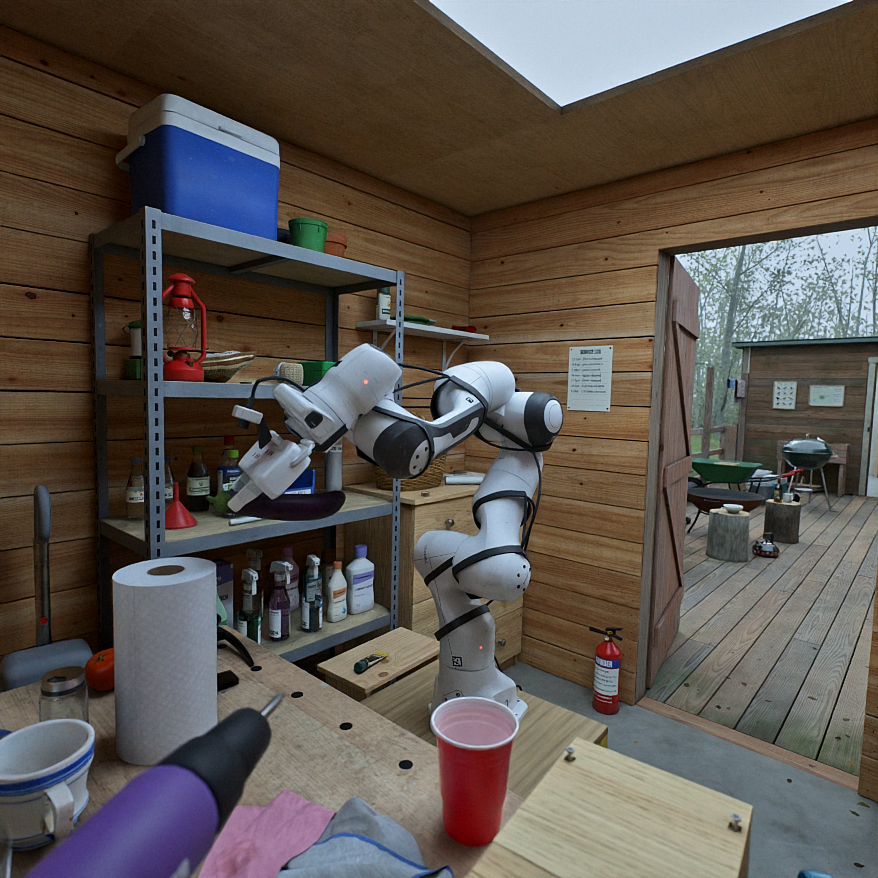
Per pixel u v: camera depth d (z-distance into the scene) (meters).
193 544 1.533
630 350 2.422
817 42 1.469
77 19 1.451
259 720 0.376
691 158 2.188
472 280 2.978
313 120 1.958
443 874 0.535
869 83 1.650
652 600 2.588
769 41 1.474
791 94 1.719
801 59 1.543
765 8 1.390
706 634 3.271
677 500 2.957
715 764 2.097
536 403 1.121
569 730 1.123
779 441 8.739
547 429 1.124
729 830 0.427
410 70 1.642
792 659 2.979
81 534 1.702
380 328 2.448
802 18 1.423
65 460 1.656
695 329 3.006
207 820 0.293
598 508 2.552
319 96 1.798
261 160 1.695
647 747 2.190
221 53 1.582
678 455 2.892
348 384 0.816
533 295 2.733
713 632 3.302
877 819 1.838
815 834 1.767
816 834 1.767
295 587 2.132
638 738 2.247
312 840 0.580
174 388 1.466
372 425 0.867
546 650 2.767
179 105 1.495
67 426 1.654
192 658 0.717
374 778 0.688
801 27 1.426
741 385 9.031
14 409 1.556
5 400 1.540
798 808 1.879
